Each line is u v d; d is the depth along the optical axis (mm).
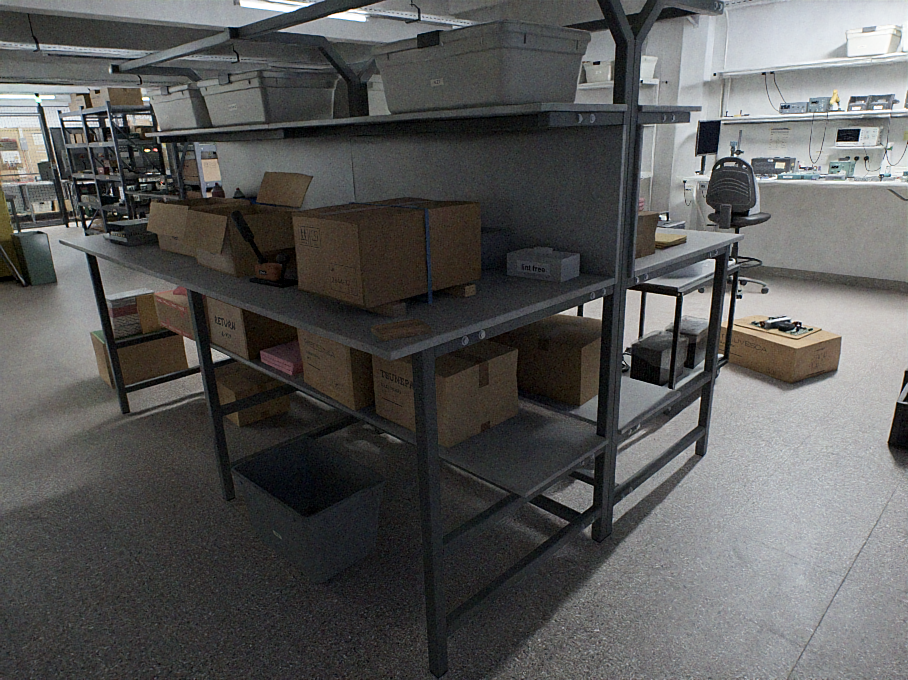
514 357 2183
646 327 4619
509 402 2217
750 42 5710
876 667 1675
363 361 2319
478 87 1628
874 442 2850
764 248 6072
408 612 1926
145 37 8713
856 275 5569
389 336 1358
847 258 5586
